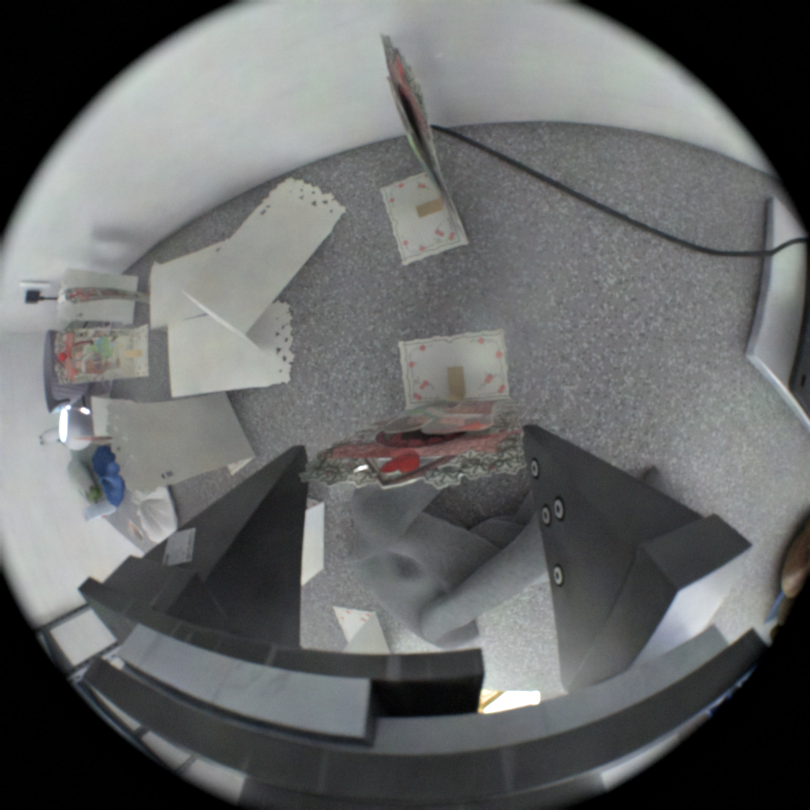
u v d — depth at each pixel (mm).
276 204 244
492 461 95
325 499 291
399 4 74
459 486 248
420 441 123
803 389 109
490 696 1075
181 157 190
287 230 247
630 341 193
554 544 85
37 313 399
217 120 159
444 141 215
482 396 234
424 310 241
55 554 535
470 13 79
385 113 194
